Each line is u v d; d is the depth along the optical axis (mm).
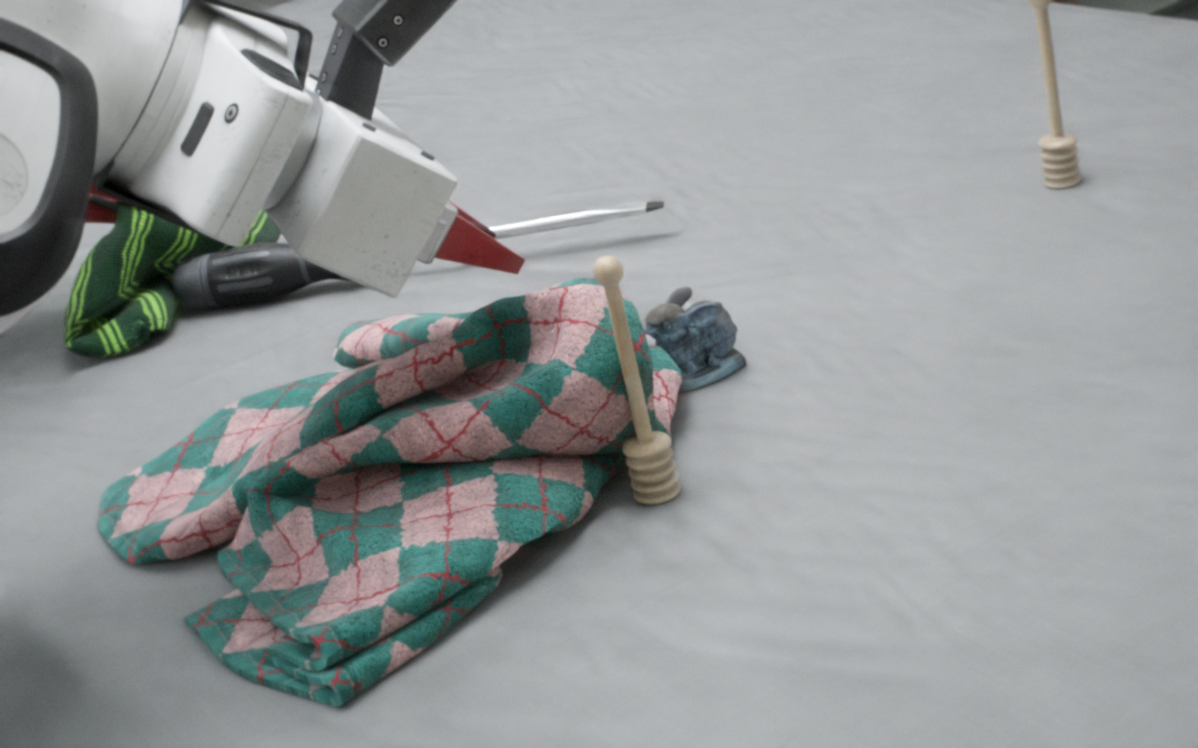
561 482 765
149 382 1017
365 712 679
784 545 724
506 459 776
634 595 714
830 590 688
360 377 802
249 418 880
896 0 1409
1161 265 885
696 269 1002
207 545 811
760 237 1025
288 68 718
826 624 669
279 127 678
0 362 1095
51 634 781
